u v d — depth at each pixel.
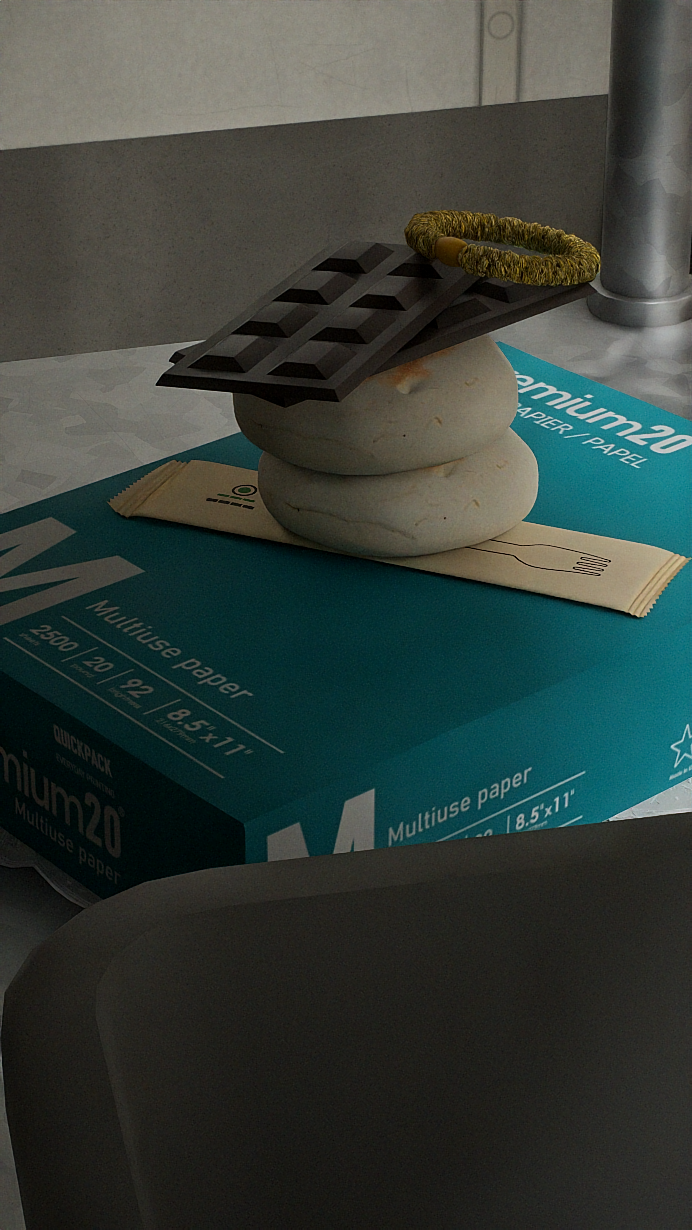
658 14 1.205
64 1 1.712
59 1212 0.500
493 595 0.902
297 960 0.593
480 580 0.905
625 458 0.995
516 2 1.795
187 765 0.808
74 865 0.861
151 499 0.960
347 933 0.593
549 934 0.603
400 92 1.801
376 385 0.879
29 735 0.859
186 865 0.812
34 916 0.849
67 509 0.959
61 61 1.729
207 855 0.801
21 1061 0.541
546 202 1.865
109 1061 0.543
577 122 1.844
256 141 1.787
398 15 1.777
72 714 0.835
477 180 1.843
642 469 0.987
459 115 1.818
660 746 0.900
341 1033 0.601
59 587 0.908
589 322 1.274
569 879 0.600
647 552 0.920
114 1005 0.567
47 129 1.747
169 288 1.817
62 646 0.872
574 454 0.998
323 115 1.794
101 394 1.202
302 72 1.776
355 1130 0.610
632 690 0.878
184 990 0.586
